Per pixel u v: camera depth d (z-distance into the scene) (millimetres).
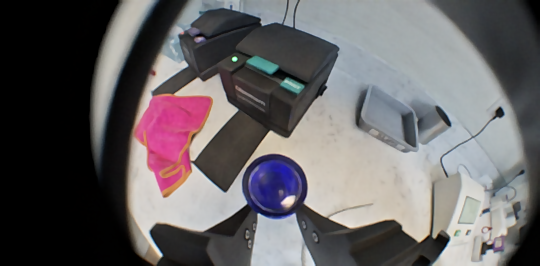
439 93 319
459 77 257
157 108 119
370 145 264
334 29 340
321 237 53
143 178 77
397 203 202
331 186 194
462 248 137
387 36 295
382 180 224
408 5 218
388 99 347
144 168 86
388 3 237
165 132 117
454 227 139
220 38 196
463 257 117
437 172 277
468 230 133
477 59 197
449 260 120
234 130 187
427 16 213
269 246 117
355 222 167
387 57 333
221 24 179
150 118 128
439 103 320
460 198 157
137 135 98
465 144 340
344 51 354
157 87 159
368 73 368
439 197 206
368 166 234
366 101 287
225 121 198
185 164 126
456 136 345
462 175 181
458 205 152
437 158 310
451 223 141
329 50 191
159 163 94
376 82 376
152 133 102
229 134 181
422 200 216
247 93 167
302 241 133
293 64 166
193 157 144
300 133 234
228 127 186
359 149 251
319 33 344
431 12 201
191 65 207
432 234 162
